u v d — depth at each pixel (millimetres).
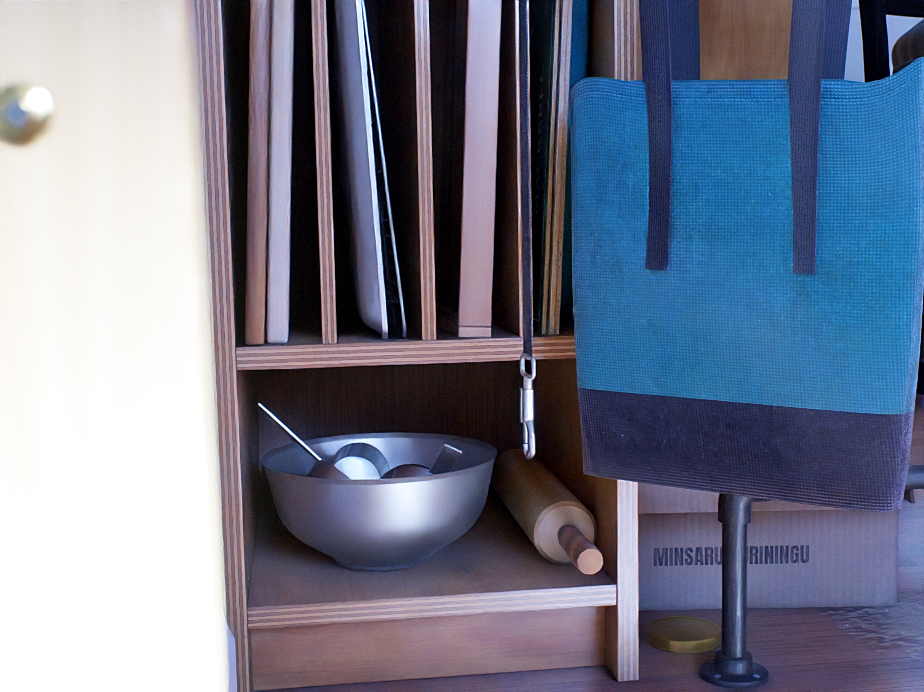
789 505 1203
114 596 154
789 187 833
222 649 172
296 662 1044
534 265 1053
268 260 976
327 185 966
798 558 1225
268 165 982
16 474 151
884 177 802
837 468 841
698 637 1122
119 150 148
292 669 1044
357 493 1021
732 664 1039
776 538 1223
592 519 1095
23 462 151
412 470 1078
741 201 852
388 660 1055
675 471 907
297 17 1349
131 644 155
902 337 811
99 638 154
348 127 980
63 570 153
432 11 1272
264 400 1392
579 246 929
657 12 868
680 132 871
